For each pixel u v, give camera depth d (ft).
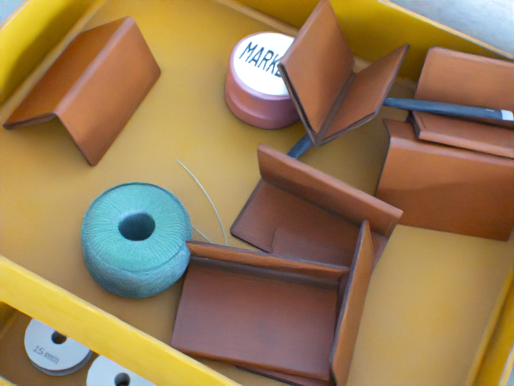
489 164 1.910
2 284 1.740
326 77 2.085
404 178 1.955
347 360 1.775
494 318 1.928
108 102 2.043
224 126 2.147
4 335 2.784
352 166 2.119
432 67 2.023
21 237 1.925
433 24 2.089
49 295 1.649
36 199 1.981
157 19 2.317
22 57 2.088
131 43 2.087
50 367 2.681
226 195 2.038
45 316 1.768
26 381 2.710
